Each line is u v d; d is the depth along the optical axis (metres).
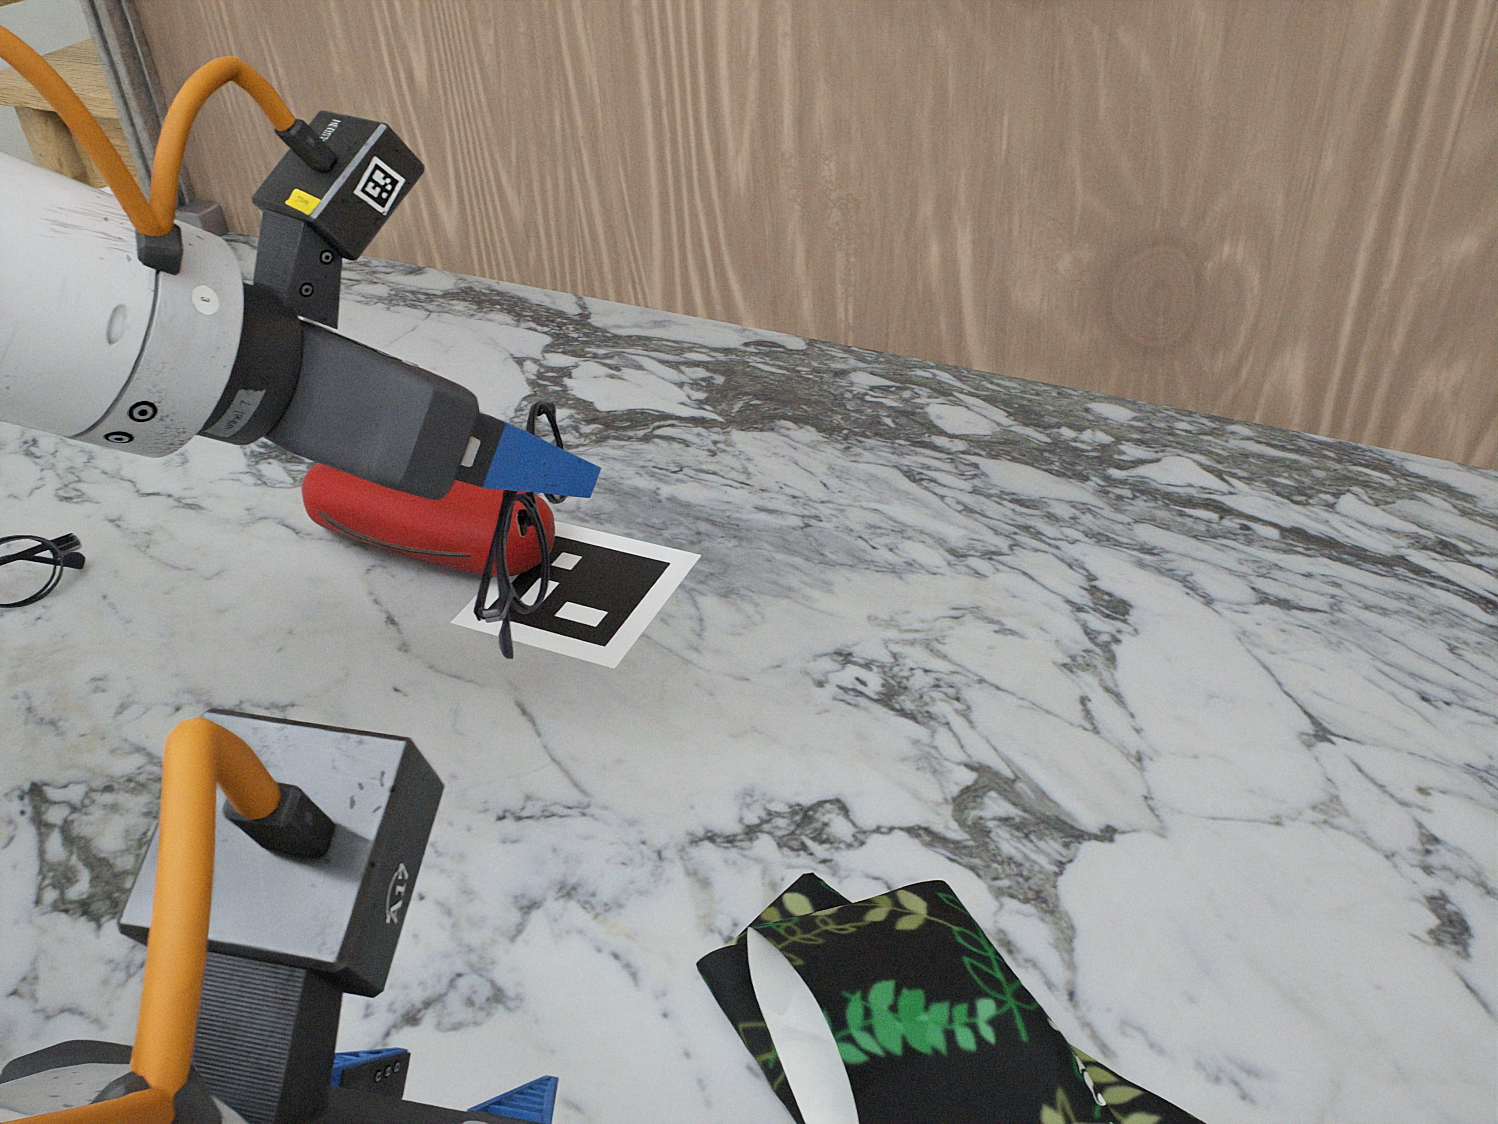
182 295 0.368
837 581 0.670
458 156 0.940
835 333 0.876
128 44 1.014
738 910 0.506
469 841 0.542
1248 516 0.696
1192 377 0.773
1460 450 0.721
